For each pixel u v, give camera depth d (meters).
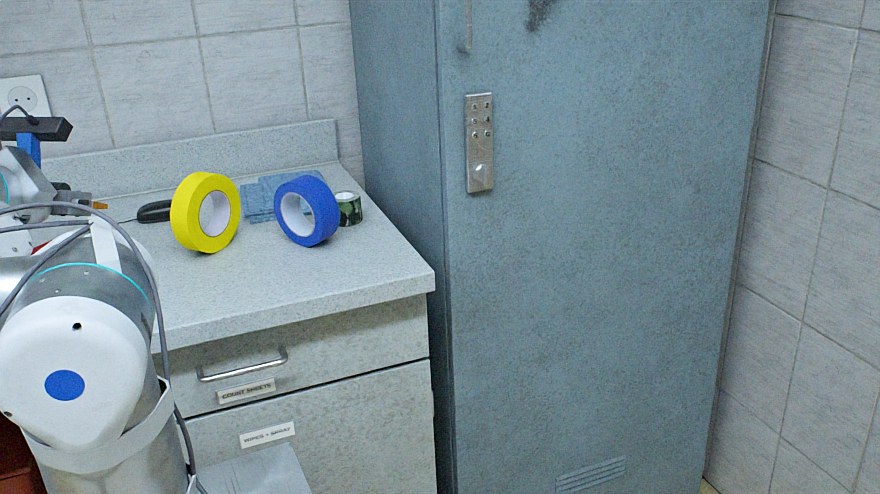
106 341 0.618
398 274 1.237
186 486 0.767
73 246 0.721
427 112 1.308
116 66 1.523
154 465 0.710
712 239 1.581
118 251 0.735
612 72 1.333
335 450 1.364
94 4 1.466
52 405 0.627
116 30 1.497
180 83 1.580
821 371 1.594
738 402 1.867
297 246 1.348
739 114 1.475
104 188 1.583
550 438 1.638
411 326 1.318
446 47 1.203
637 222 1.488
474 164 1.290
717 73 1.417
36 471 1.389
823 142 1.475
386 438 1.396
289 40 1.626
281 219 1.355
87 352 0.615
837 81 1.418
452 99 1.242
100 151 1.557
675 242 1.546
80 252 0.709
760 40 1.423
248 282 1.233
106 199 1.590
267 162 1.689
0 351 0.601
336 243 1.353
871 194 1.397
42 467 0.687
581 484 1.734
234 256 1.322
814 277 1.562
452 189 1.308
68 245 0.724
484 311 1.437
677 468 1.840
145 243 1.385
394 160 1.547
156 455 0.710
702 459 1.862
